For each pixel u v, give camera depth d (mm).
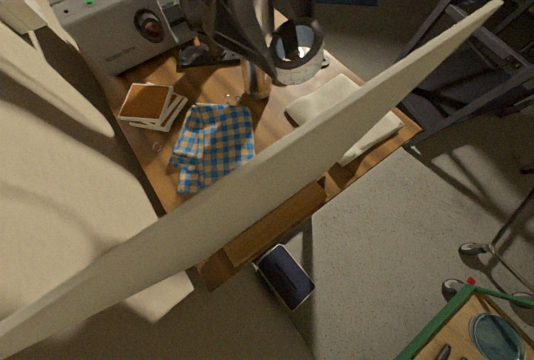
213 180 333
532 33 1508
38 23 311
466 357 726
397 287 942
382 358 850
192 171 346
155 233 58
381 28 1587
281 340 551
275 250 845
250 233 293
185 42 474
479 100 771
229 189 65
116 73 421
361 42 1539
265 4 236
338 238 1030
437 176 1131
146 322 182
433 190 1103
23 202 150
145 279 110
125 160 370
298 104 373
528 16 1339
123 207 266
